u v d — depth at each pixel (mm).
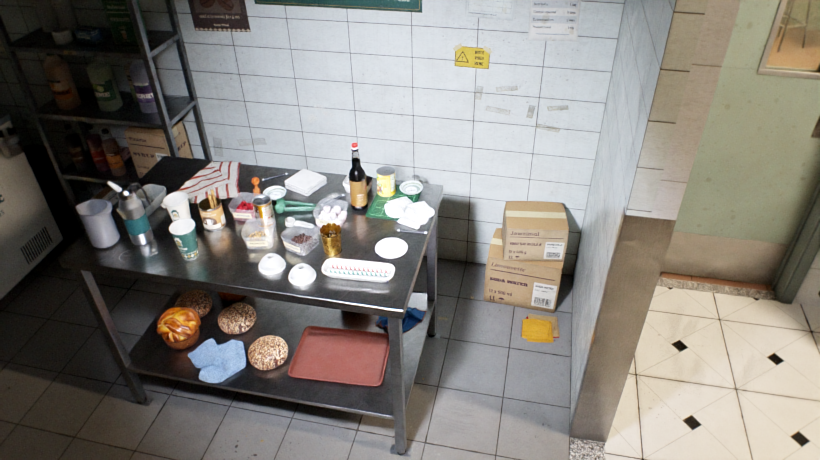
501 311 3176
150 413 2699
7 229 3198
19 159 3221
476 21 2651
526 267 3025
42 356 2967
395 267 2133
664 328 3061
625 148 2010
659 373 2836
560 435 2585
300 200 2467
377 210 2398
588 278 2623
